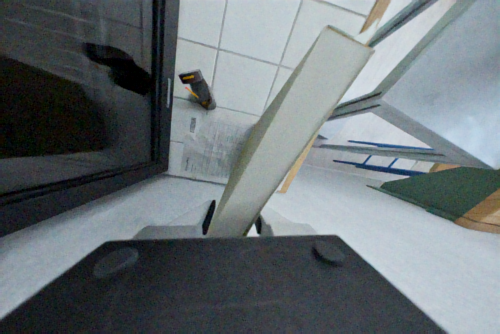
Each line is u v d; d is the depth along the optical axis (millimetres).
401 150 480
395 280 137
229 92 214
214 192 256
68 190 104
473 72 224
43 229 115
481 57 215
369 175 1271
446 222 365
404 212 377
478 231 344
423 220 342
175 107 222
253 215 66
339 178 780
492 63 219
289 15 176
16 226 83
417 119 256
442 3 768
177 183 262
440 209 468
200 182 291
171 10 146
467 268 182
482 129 266
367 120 1048
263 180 57
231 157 263
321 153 1163
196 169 273
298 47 191
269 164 54
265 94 216
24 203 83
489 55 214
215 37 184
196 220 61
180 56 193
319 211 267
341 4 172
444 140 281
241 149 256
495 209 316
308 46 190
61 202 102
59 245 105
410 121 267
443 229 308
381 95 242
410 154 448
